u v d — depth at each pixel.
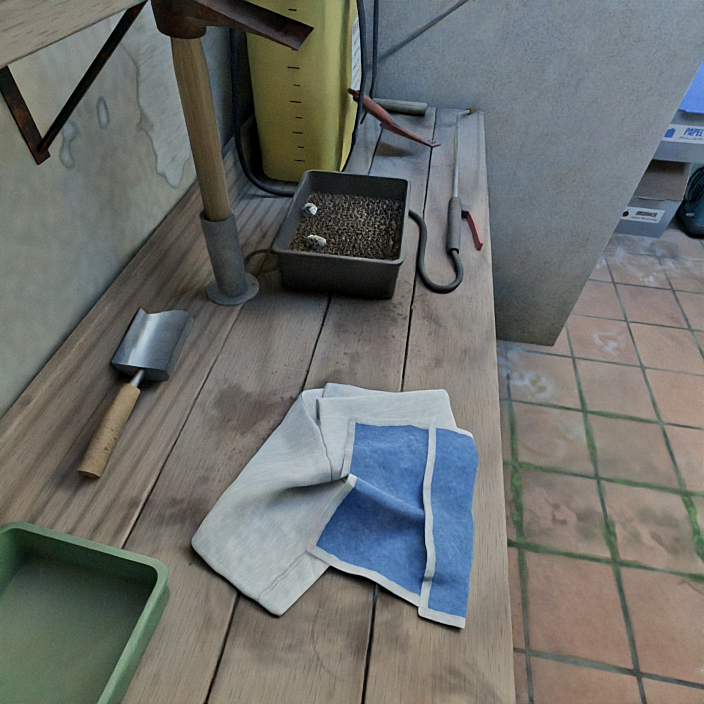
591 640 1.147
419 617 0.409
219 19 0.415
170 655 0.385
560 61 1.122
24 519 0.457
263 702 0.366
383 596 0.419
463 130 1.117
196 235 0.732
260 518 0.454
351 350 0.623
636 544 1.309
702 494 1.416
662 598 1.216
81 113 0.502
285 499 0.468
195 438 0.525
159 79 0.638
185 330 0.583
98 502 0.472
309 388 0.578
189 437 0.526
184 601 0.413
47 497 0.474
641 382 1.712
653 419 1.601
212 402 0.559
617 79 1.129
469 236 0.812
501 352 1.796
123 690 0.359
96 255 0.559
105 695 0.326
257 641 0.394
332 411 0.521
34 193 0.456
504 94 1.195
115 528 0.455
